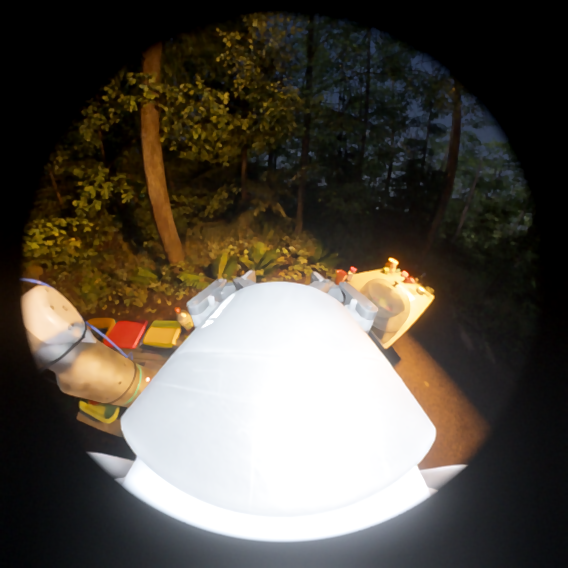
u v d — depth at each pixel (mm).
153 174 824
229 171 3152
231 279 1921
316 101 873
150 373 175
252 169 3229
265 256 2040
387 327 413
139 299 1230
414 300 587
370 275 853
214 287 95
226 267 1917
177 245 1581
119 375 85
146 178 795
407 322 445
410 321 447
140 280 1366
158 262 2005
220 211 3963
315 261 2554
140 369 150
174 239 1496
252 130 1628
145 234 2809
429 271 2384
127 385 91
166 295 1521
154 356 273
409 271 2024
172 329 346
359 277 818
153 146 621
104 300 1019
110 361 81
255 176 3800
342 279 685
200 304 67
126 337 240
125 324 281
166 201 1170
